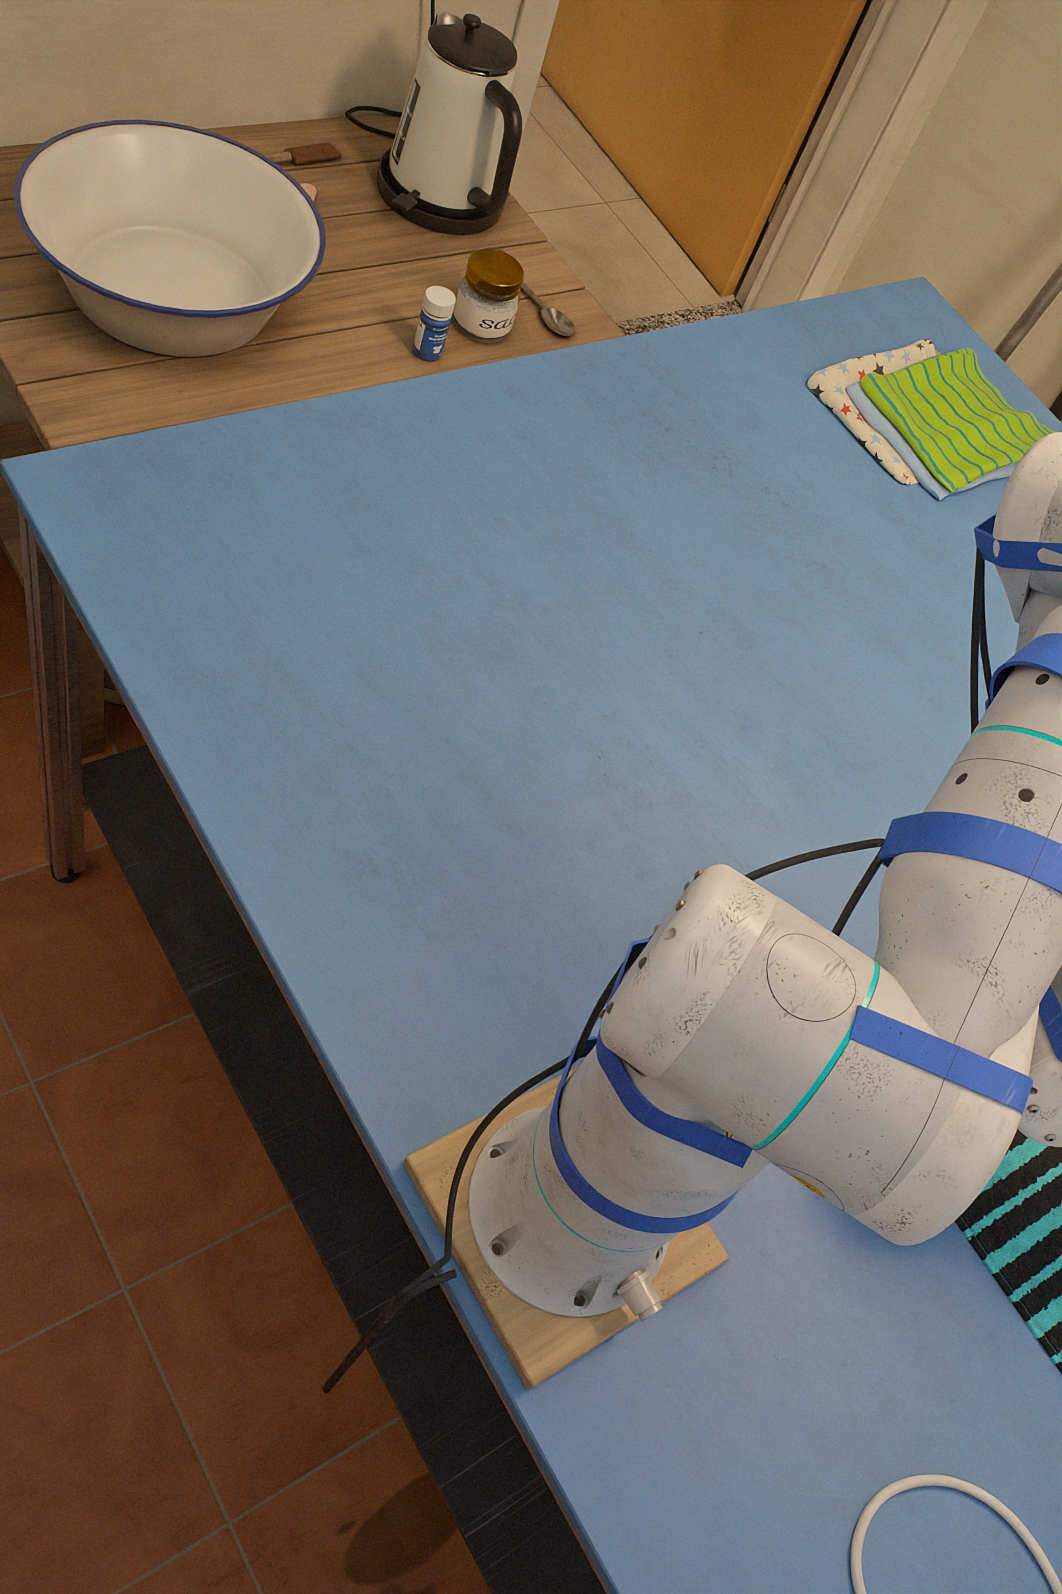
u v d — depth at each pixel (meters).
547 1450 0.928
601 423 1.522
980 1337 1.058
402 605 1.299
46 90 1.680
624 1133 0.750
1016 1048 0.677
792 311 1.742
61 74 1.673
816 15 2.602
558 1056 1.089
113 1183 1.698
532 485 1.437
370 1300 1.482
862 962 0.682
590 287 2.968
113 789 1.731
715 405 1.595
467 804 1.196
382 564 1.320
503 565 1.363
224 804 1.130
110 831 1.699
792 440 1.599
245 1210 1.724
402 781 1.190
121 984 1.838
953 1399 1.026
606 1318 0.970
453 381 1.492
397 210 1.826
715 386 1.614
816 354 1.706
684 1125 0.708
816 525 1.528
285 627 1.247
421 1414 1.434
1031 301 2.613
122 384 1.525
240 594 1.253
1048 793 0.690
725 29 2.811
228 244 1.684
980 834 0.689
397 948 1.102
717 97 2.891
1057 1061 0.925
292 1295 1.685
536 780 1.231
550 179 3.149
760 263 2.993
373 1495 1.590
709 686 1.351
